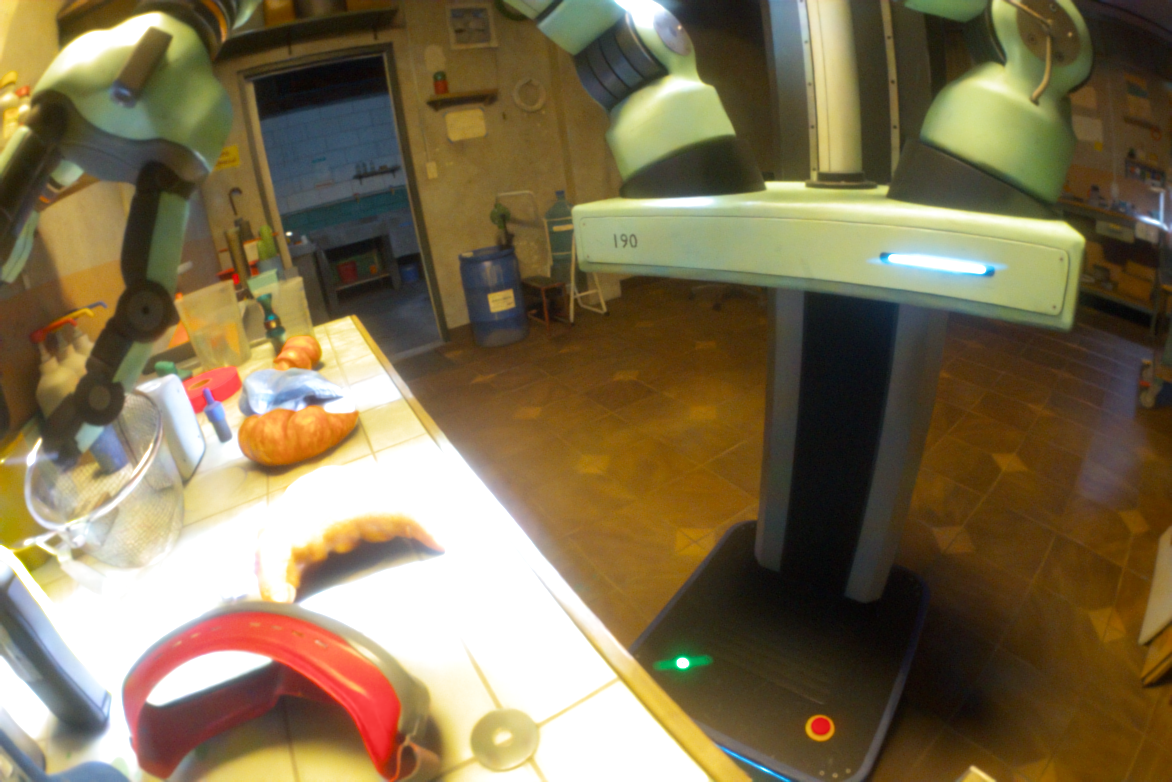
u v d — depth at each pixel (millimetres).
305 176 5072
